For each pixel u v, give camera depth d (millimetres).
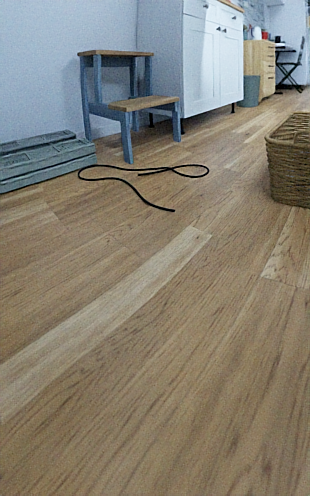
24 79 714
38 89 774
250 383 117
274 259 347
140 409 77
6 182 429
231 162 838
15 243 271
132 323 191
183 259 347
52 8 812
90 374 101
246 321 213
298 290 265
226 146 1019
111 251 339
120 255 333
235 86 1677
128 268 303
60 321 157
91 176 644
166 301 244
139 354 145
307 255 347
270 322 208
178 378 120
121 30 1192
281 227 446
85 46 990
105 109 855
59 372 90
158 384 109
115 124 1152
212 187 646
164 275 301
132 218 462
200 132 1244
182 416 77
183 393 102
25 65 717
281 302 244
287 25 3527
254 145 1028
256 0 3135
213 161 847
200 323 208
